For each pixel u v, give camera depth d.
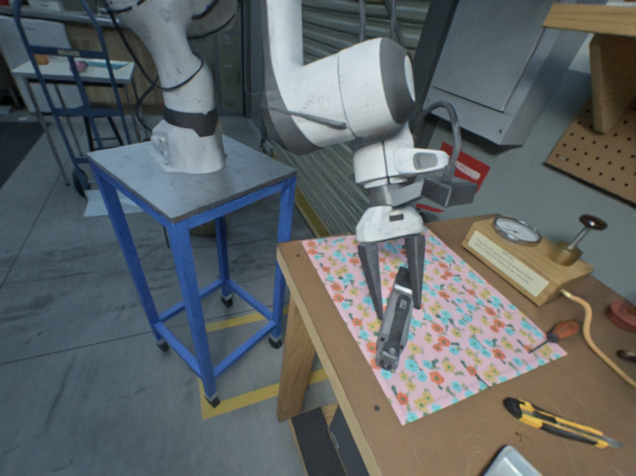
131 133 3.077
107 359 1.227
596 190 0.671
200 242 1.882
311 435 0.972
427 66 0.971
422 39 0.974
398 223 0.432
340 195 1.724
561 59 0.660
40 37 2.749
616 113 0.585
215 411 1.129
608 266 0.671
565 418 0.399
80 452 0.978
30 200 1.980
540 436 0.376
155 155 0.752
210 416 1.113
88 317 1.365
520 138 0.778
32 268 1.541
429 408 0.384
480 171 0.928
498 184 0.882
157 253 1.752
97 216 1.944
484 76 0.768
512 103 0.721
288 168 0.821
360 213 1.538
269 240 1.994
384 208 0.422
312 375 1.293
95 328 1.327
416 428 0.363
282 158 2.662
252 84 3.664
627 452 0.375
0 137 2.611
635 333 0.546
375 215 0.418
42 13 2.661
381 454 0.336
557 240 0.758
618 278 0.657
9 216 1.828
